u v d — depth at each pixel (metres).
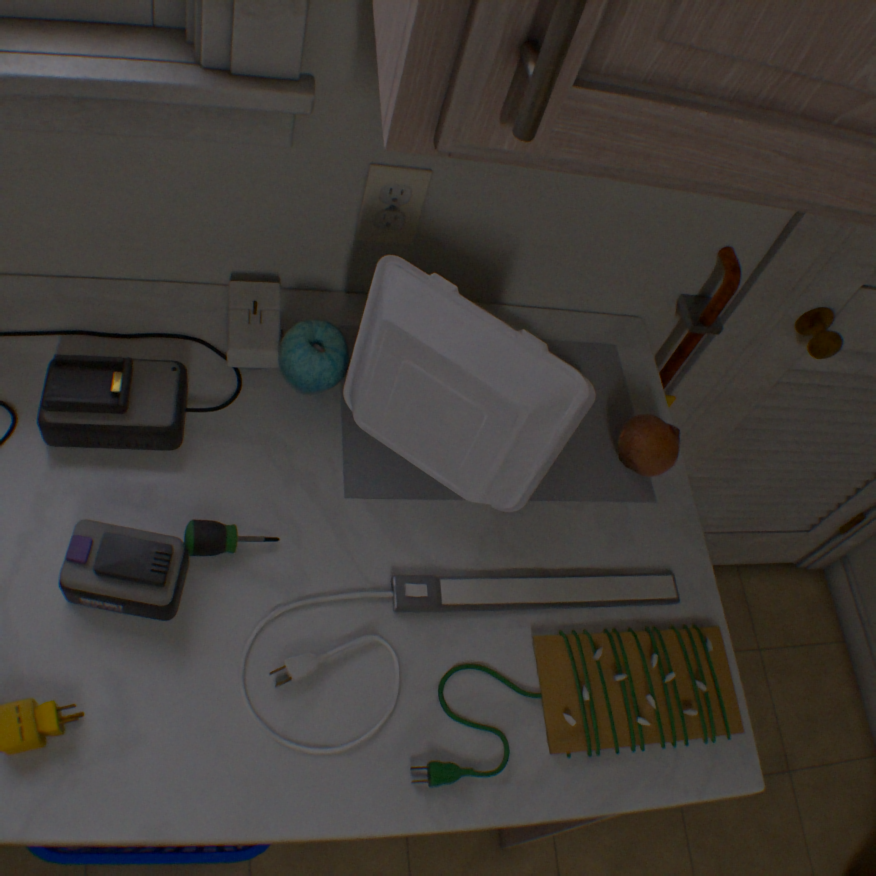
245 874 1.398
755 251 1.017
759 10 0.366
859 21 0.372
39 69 0.666
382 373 0.742
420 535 0.852
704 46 0.383
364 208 0.892
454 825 0.698
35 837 0.610
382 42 0.481
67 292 0.915
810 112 0.433
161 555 0.715
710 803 1.668
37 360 0.857
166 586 0.710
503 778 0.732
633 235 0.976
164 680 0.710
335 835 0.671
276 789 0.681
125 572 0.698
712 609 0.882
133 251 0.912
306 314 0.978
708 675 0.823
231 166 0.827
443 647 0.790
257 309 0.914
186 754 0.679
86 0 0.695
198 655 0.730
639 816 1.621
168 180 0.831
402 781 0.710
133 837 0.630
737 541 1.875
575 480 0.933
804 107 0.429
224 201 0.867
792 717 1.824
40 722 0.640
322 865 1.439
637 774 0.761
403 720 0.742
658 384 1.048
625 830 1.599
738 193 0.480
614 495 0.934
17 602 0.713
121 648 0.716
